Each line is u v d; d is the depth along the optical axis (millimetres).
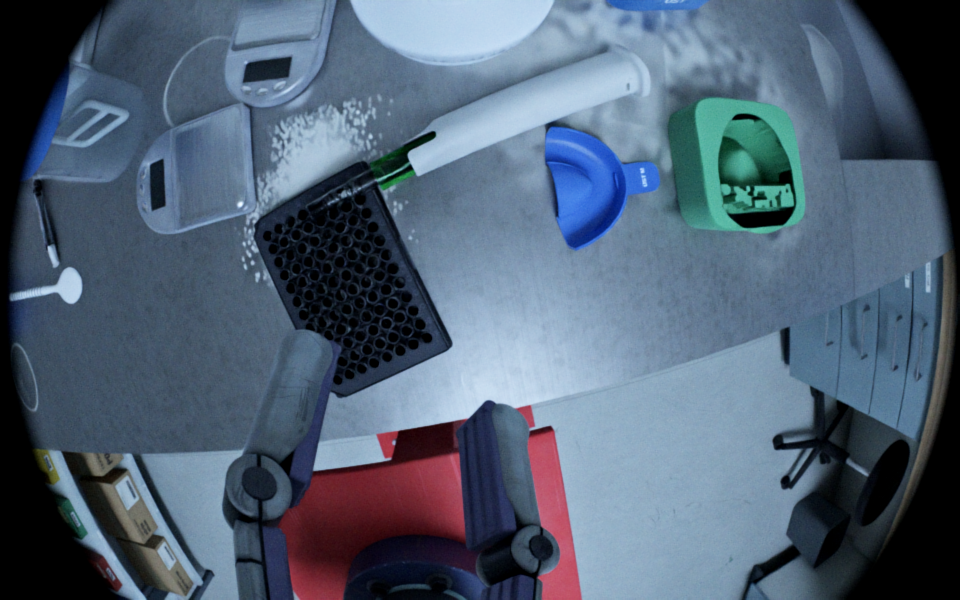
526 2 216
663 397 1267
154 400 271
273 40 228
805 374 1092
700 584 1431
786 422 1332
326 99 252
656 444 1290
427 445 668
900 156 450
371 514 387
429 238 269
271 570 50
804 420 1342
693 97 266
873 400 756
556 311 281
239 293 265
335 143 256
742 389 1290
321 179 259
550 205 271
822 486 1422
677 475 1317
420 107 257
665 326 287
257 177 256
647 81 229
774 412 1318
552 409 1246
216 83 243
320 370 85
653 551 1366
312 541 389
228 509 59
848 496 1330
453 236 270
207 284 263
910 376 605
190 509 1230
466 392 284
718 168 257
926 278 536
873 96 469
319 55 236
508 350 282
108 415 269
